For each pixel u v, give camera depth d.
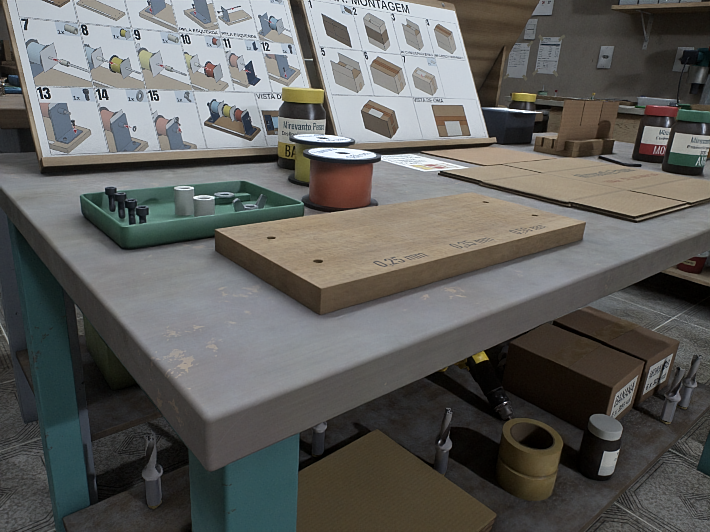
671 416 1.229
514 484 0.987
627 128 2.461
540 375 1.249
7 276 1.296
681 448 1.511
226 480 0.292
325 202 0.569
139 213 0.427
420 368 0.317
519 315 0.376
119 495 0.934
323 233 0.428
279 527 0.331
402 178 0.770
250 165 0.789
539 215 0.534
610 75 3.054
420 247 0.410
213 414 0.230
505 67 3.553
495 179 0.772
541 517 0.949
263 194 0.563
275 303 0.340
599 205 0.648
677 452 1.494
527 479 0.972
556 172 0.866
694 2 2.503
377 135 0.987
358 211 0.502
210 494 0.311
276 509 0.324
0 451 1.327
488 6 1.352
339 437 1.119
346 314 0.332
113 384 1.215
